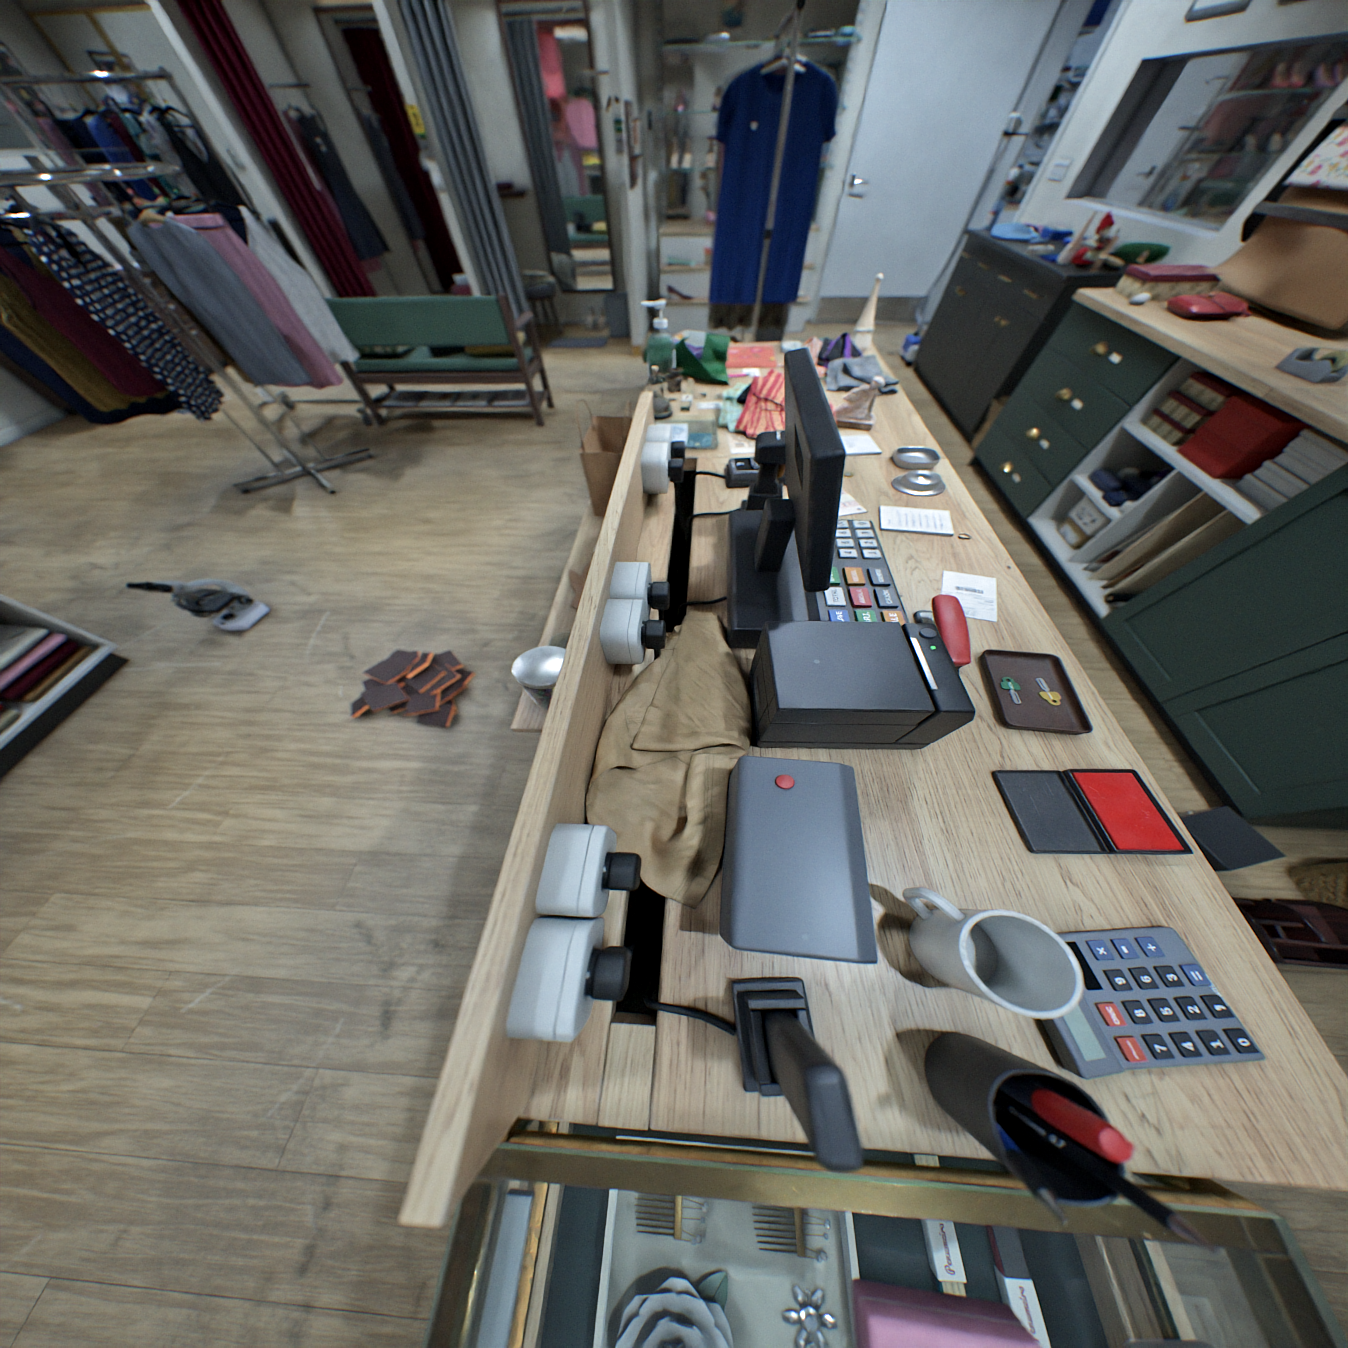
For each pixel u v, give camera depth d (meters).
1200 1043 0.347
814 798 0.384
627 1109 0.340
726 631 0.650
